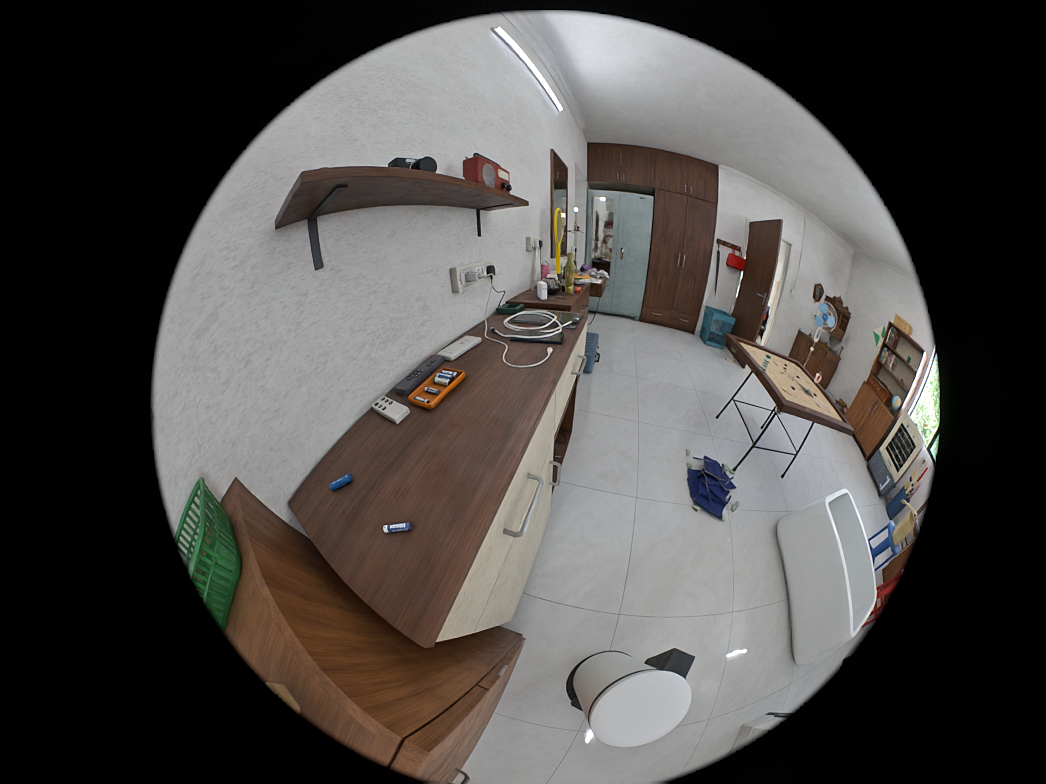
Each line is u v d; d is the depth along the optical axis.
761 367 0.826
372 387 0.434
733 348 1.127
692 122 0.591
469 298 0.729
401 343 0.496
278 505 0.190
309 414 0.278
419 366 0.527
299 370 0.243
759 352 1.091
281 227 0.101
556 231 1.113
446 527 0.244
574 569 0.802
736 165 0.962
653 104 0.538
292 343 0.217
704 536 0.839
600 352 2.311
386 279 0.389
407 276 0.446
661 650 0.456
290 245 0.139
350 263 0.283
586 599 0.693
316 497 0.237
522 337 0.653
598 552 0.857
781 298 1.940
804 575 0.351
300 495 0.229
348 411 0.375
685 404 1.649
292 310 0.198
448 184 0.282
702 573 0.694
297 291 0.195
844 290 1.019
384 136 0.153
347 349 0.346
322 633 0.057
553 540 0.912
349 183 0.124
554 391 0.513
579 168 1.604
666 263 2.484
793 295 1.792
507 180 0.502
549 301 0.966
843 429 0.472
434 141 0.275
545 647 0.531
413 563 0.200
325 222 0.183
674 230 2.137
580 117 1.001
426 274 0.505
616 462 1.247
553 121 0.733
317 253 0.200
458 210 0.511
